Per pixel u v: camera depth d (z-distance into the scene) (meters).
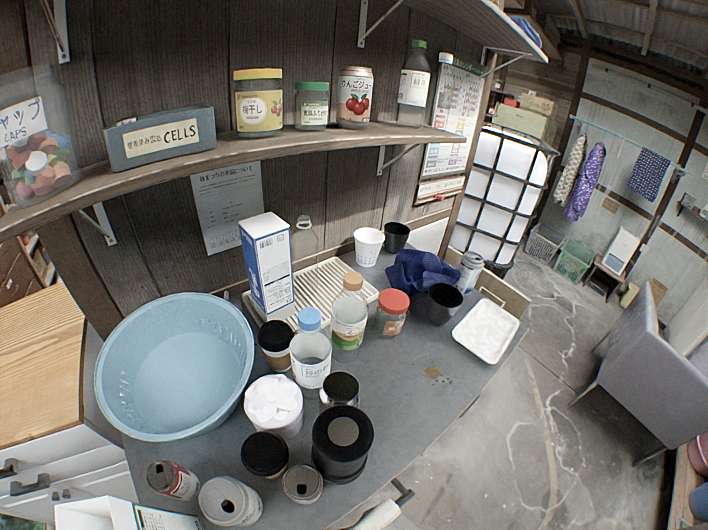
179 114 0.270
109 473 0.483
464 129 0.879
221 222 0.542
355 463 0.268
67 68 0.208
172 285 0.544
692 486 0.427
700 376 0.493
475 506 0.828
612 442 0.930
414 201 0.932
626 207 1.787
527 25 0.483
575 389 1.268
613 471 0.791
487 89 0.839
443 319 0.603
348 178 0.702
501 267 1.717
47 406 0.348
